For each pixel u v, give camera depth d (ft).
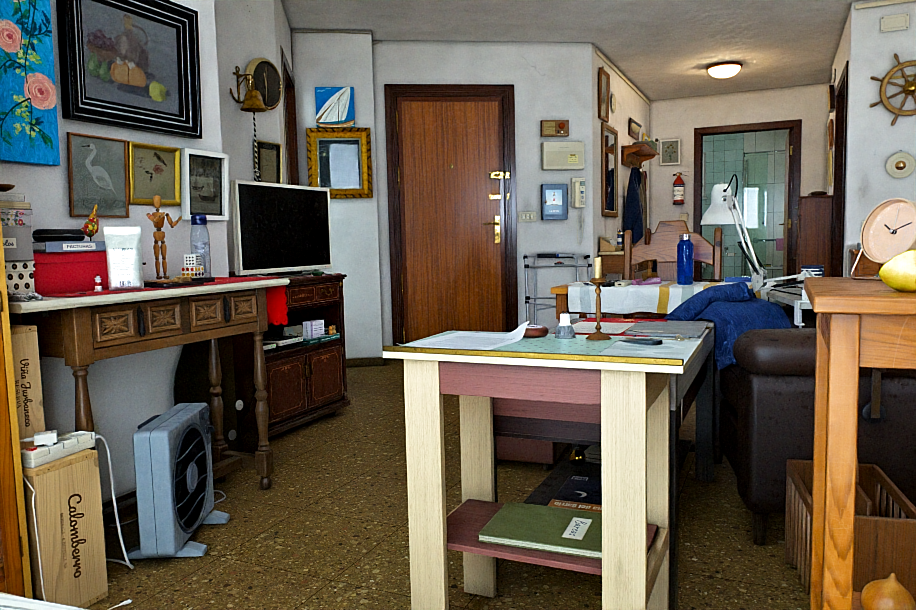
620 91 21.761
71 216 7.514
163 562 6.903
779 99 24.765
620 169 21.950
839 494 2.937
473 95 18.109
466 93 18.069
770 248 32.794
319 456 10.214
